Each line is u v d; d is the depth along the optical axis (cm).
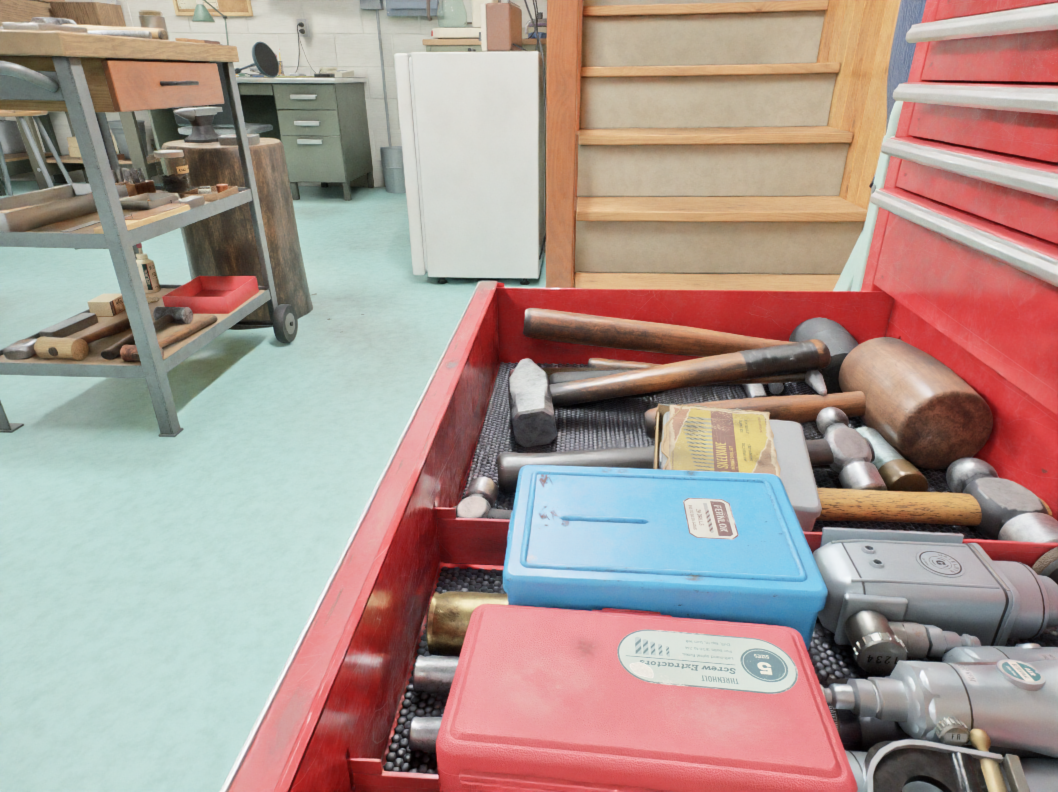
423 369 201.6
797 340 78.9
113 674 100.6
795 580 37.1
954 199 64.4
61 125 522.4
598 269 222.5
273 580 118.3
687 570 37.8
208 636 106.9
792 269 218.0
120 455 157.4
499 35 255.5
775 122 245.6
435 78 247.4
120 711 94.9
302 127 445.2
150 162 485.3
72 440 164.0
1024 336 53.9
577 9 171.9
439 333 229.4
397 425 169.6
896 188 76.2
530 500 43.4
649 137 225.1
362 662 33.1
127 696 97.1
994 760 30.5
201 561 123.1
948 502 53.4
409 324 237.8
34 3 176.4
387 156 483.4
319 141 444.9
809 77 238.9
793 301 81.3
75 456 157.2
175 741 90.5
